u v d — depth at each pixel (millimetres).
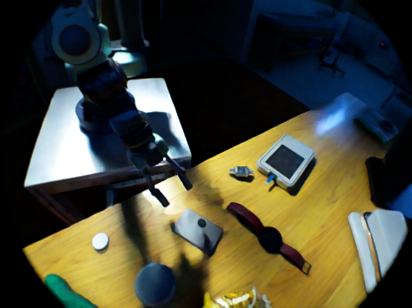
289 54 2798
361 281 343
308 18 3146
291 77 2820
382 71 4284
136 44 436
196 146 1590
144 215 397
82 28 152
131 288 303
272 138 619
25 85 1314
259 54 3321
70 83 1858
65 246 328
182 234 374
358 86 3094
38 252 306
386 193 491
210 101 2072
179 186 455
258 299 301
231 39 2770
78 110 476
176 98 2030
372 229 393
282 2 2812
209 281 329
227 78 2495
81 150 445
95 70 190
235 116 1945
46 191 395
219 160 527
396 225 372
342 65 3774
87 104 462
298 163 522
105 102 219
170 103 619
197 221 395
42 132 466
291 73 2930
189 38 3451
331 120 748
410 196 494
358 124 763
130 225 378
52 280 253
